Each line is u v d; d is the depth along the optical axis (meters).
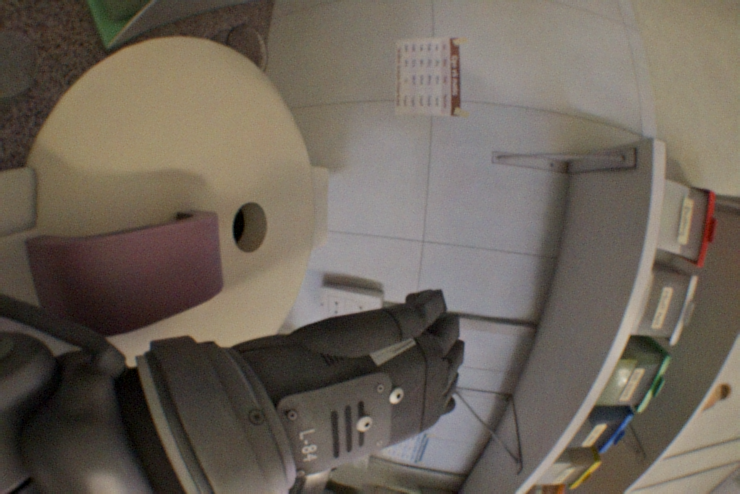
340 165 0.470
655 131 0.257
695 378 0.166
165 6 0.147
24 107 0.085
